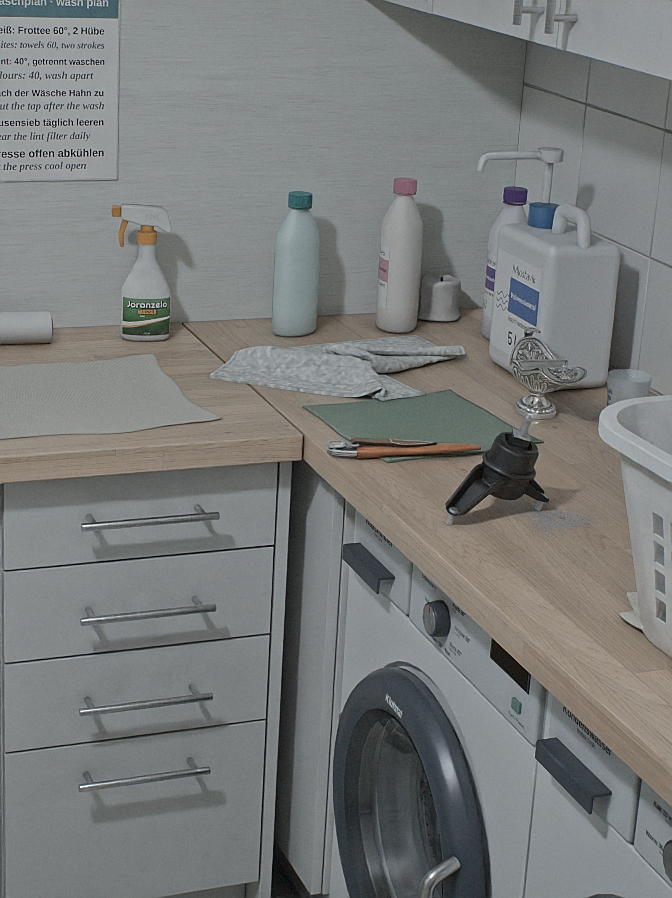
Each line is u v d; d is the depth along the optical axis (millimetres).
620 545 2289
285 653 2906
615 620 2071
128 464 2547
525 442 2333
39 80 2948
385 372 2922
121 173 3052
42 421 2619
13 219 3011
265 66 3083
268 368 2906
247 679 2777
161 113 3044
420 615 2453
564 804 2112
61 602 2622
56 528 2582
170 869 2838
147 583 2662
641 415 2049
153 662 2708
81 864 2776
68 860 2766
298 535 2810
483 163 2875
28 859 2740
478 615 2132
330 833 2849
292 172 3162
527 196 3281
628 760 1829
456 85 3221
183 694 2745
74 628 2643
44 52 2936
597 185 3046
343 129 3170
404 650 2523
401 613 2527
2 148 2962
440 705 2404
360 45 3132
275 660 2784
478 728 2316
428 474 2500
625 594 2143
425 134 3230
